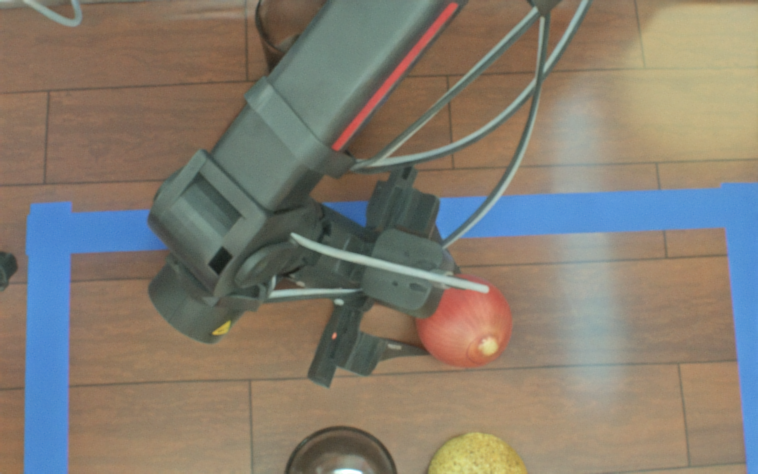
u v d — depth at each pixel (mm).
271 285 706
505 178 719
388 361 851
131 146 895
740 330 860
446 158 895
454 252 875
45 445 830
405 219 786
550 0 632
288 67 598
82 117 902
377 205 790
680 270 873
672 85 915
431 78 914
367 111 616
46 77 911
